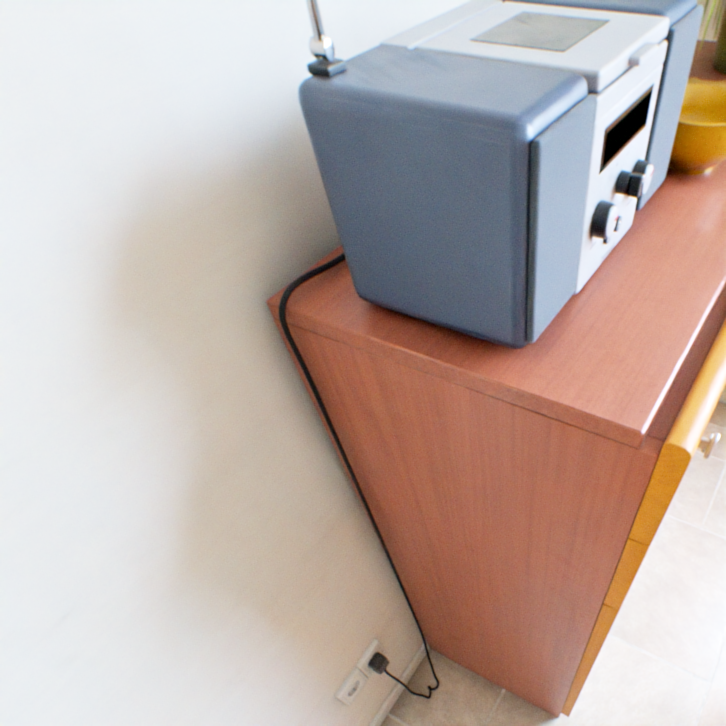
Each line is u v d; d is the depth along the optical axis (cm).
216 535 55.0
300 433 60.3
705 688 130.5
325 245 52.3
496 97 29.2
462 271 36.7
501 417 43.1
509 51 34.7
